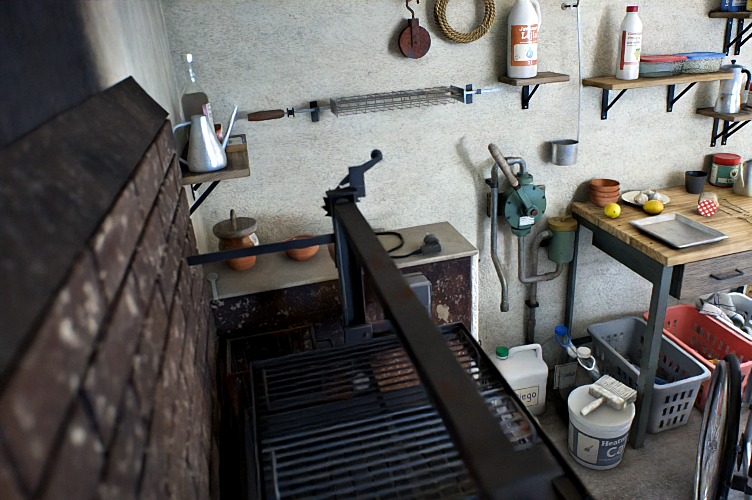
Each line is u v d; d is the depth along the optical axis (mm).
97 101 793
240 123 1902
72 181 547
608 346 2354
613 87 1966
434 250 1430
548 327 2570
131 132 829
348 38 1881
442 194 2185
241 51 1817
